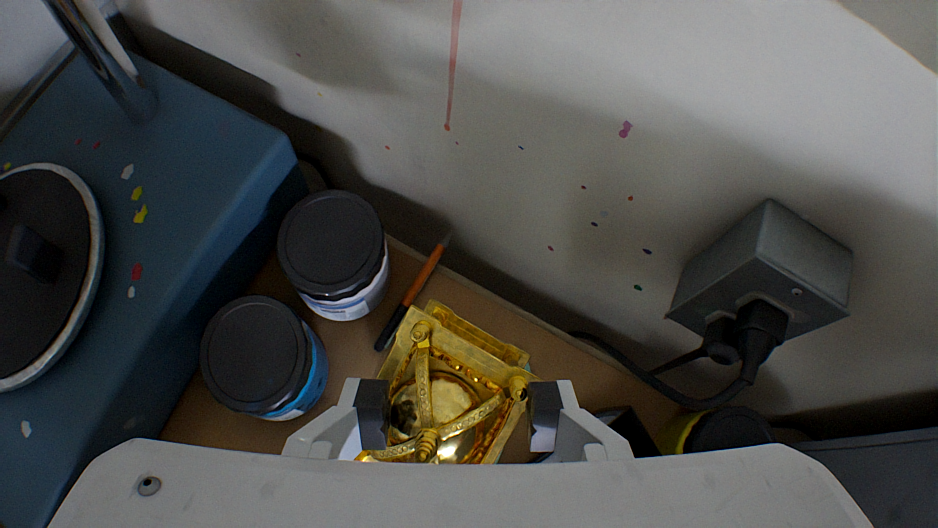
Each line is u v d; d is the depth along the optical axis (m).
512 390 0.164
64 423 0.295
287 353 0.366
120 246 0.350
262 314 0.374
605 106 0.271
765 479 0.105
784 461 0.110
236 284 0.431
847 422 0.425
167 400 0.389
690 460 0.114
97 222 0.336
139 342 0.326
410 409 0.161
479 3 0.251
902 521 0.253
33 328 0.296
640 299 0.441
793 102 0.201
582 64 0.253
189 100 0.405
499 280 0.575
